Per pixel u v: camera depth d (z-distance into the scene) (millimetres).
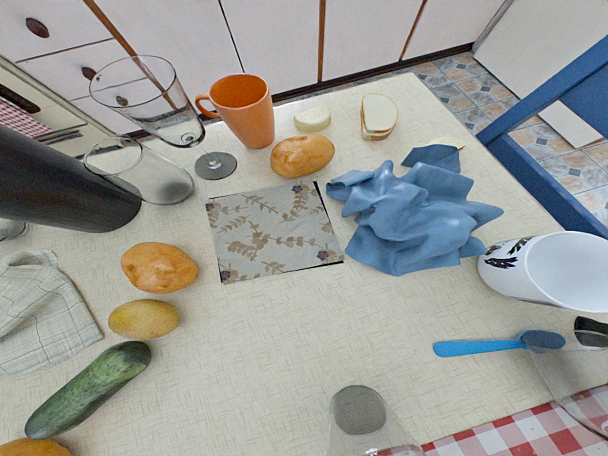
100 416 248
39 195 212
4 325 254
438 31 1157
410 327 260
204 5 784
